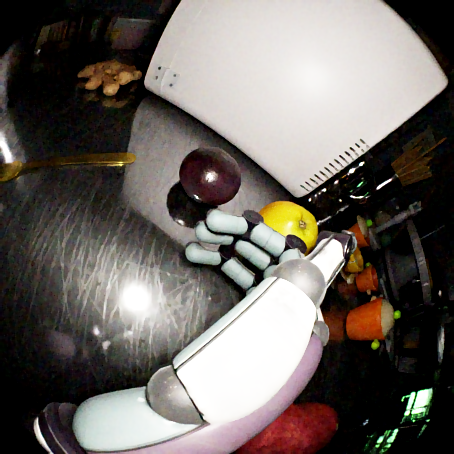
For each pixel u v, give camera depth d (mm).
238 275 127
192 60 152
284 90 150
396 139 290
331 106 140
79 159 129
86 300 99
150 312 120
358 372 204
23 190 89
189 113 224
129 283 121
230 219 107
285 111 169
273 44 112
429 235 495
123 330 104
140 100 207
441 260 425
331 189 357
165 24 318
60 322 80
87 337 87
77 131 139
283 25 89
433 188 387
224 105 190
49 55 131
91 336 89
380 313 175
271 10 76
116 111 178
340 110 138
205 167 143
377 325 170
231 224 107
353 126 143
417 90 62
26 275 75
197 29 115
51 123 121
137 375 92
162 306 127
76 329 85
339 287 254
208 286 153
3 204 71
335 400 156
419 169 268
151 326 116
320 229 287
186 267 150
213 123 217
